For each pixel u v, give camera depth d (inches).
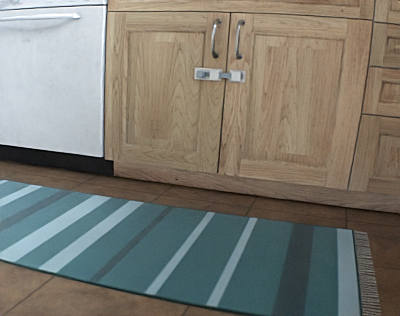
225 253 40.74
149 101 55.83
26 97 61.07
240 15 48.77
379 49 45.24
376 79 46.41
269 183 57.23
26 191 55.08
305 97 49.64
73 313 29.75
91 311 30.22
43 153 67.02
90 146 60.21
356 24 45.13
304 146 51.53
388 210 53.33
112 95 57.13
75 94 58.34
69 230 44.00
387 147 48.53
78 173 64.97
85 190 57.40
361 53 46.01
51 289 32.76
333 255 40.80
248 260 39.44
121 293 33.05
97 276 35.14
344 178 51.16
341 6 45.01
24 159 68.67
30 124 62.33
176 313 30.72
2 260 36.44
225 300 32.51
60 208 49.96
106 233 43.89
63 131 60.85
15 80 60.77
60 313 29.59
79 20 54.66
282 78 49.76
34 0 55.56
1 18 55.55
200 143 55.47
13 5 56.82
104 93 57.79
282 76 49.68
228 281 35.48
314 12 46.13
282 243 43.37
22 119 62.52
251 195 58.61
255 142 53.31
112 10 53.29
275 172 53.64
